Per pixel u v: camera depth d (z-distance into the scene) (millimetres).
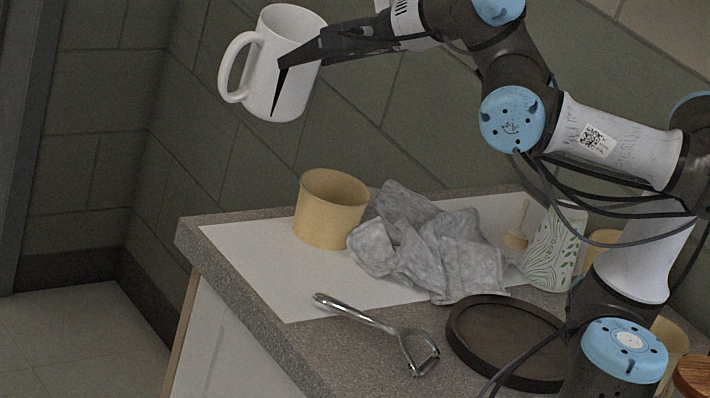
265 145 2717
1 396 2790
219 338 1811
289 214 1869
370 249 1815
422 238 1852
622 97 1980
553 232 1851
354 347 1631
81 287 3203
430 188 2332
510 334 1724
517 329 1739
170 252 3051
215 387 1838
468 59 2231
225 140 2833
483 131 1301
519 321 1758
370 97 2441
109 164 3071
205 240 1750
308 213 1791
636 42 1951
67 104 2918
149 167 3094
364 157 2469
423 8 1410
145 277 3145
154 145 3068
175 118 2986
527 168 2145
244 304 1675
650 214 1422
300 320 1648
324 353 1603
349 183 1854
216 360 1830
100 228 3157
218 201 2874
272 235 1805
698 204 1316
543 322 1772
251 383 1766
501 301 1786
